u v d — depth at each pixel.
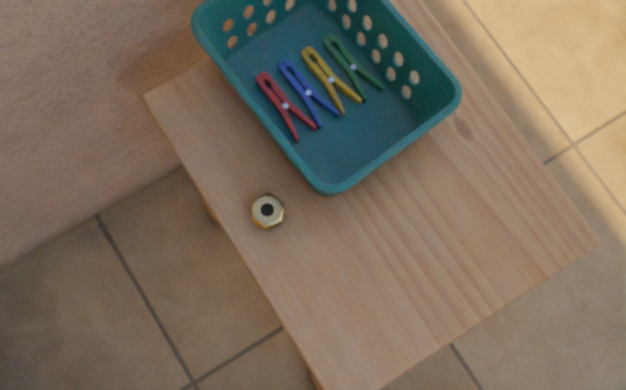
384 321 0.657
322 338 0.652
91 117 0.828
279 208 0.664
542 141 1.151
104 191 1.040
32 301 1.070
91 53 0.715
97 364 1.049
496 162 0.697
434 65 0.627
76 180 0.954
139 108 0.875
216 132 0.699
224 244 1.098
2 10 0.589
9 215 0.932
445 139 0.702
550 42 1.195
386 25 0.653
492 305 0.663
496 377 1.057
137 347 1.056
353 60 0.706
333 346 0.650
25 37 0.636
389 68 0.720
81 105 0.792
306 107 0.701
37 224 1.008
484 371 1.059
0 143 0.766
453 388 1.052
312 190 0.686
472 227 0.681
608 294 1.092
